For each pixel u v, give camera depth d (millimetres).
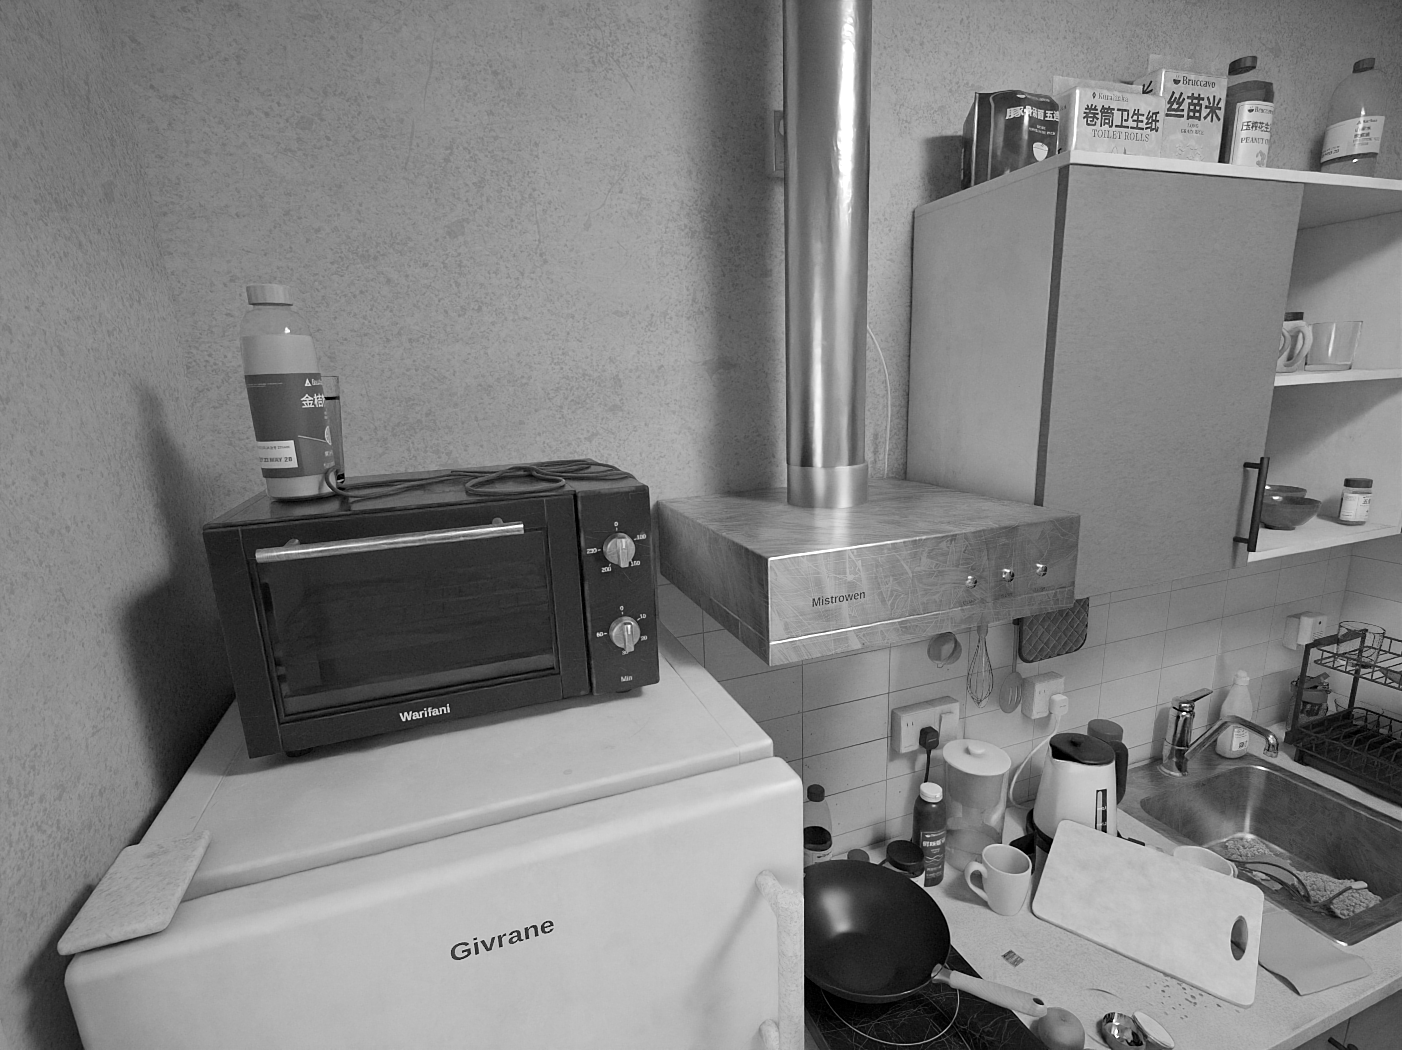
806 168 911
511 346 1008
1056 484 1001
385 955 498
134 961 442
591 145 991
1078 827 1353
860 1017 1020
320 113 873
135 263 762
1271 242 1054
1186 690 1717
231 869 511
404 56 892
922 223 1171
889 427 1223
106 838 569
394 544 582
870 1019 1016
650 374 1088
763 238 1108
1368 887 1485
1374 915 1217
